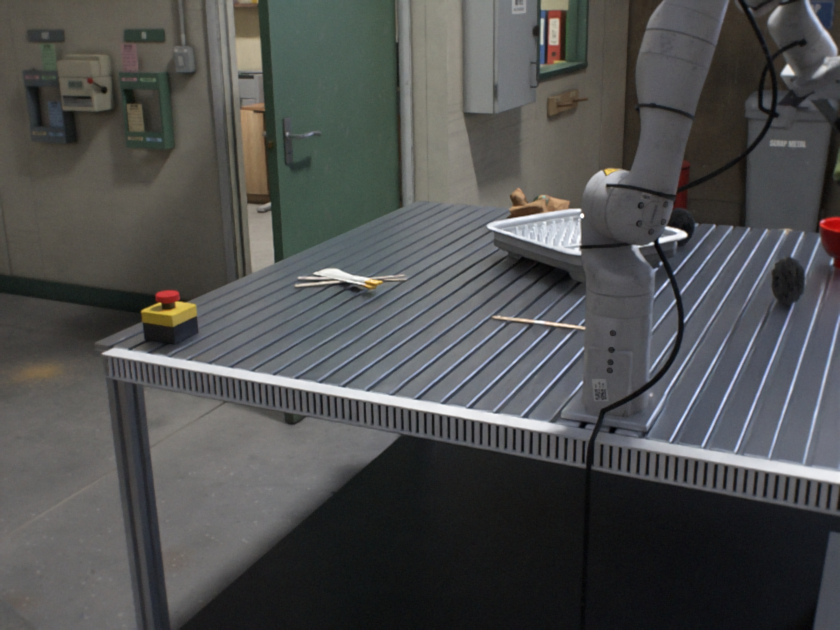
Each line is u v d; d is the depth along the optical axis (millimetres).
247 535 2848
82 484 3161
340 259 2253
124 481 1822
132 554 1870
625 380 1357
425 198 4017
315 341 1726
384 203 3946
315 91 3415
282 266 2198
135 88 4394
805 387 1491
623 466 1332
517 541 2349
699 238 2374
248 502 3032
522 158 4710
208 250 4566
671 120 1266
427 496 2565
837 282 2008
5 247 5119
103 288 4908
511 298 1945
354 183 3723
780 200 5588
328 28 3438
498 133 4388
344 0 3505
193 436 3490
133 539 1861
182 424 3589
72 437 3498
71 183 4807
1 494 3105
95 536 2855
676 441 1351
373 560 2282
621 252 1362
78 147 4723
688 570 2219
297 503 3022
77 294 4985
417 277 2096
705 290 1971
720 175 6233
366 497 2566
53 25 4578
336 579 2211
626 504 2507
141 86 4377
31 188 4930
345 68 3567
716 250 2299
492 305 1903
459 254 2270
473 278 2090
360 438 3452
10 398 3846
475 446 1423
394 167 3982
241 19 7383
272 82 3194
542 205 2487
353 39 3590
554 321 1806
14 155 4915
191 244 4598
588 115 5630
